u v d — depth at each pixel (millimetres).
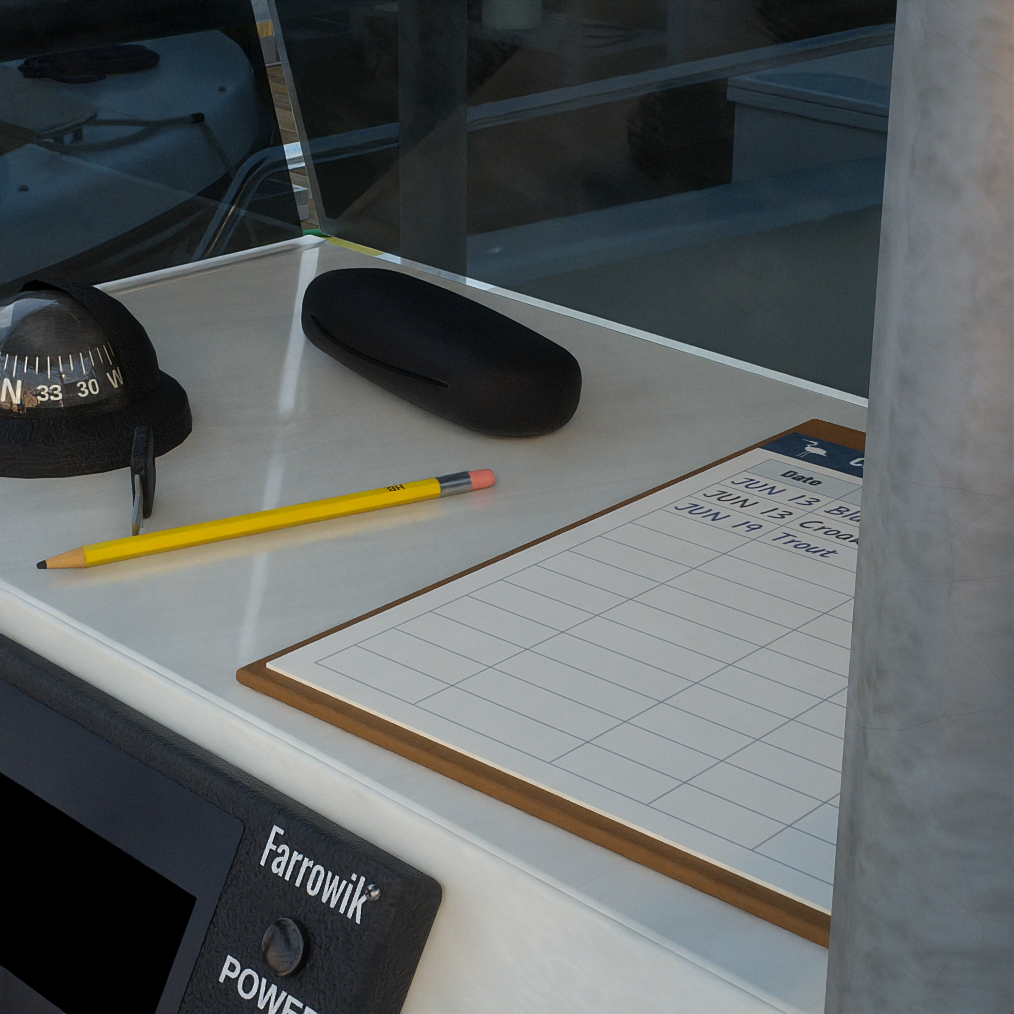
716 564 767
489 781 631
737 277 2439
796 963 557
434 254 1258
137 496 799
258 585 764
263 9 1131
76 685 702
